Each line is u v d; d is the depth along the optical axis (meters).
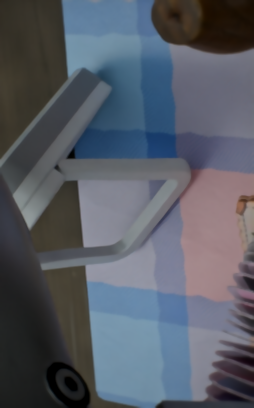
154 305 0.467
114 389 0.492
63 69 0.459
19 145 0.378
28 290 0.172
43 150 0.383
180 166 0.424
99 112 0.454
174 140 0.439
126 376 0.486
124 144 0.452
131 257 0.466
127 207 0.460
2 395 0.157
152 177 0.417
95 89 0.428
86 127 0.445
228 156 0.429
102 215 0.468
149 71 0.436
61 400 0.161
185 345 0.465
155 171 0.415
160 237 0.455
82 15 0.445
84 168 0.390
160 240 0.456
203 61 0.423
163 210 0.443
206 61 0.422
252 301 0.378
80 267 0.484
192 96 0.429
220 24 0.246
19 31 0.465
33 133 0.387
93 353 0.492
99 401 0.500
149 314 0.470
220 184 0.434
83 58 0.451
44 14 0.456
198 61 0.424
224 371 0.376
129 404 0.490
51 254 0.434
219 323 0.453
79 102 0.415
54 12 0.453
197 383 0.467
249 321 0.385
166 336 0.469
